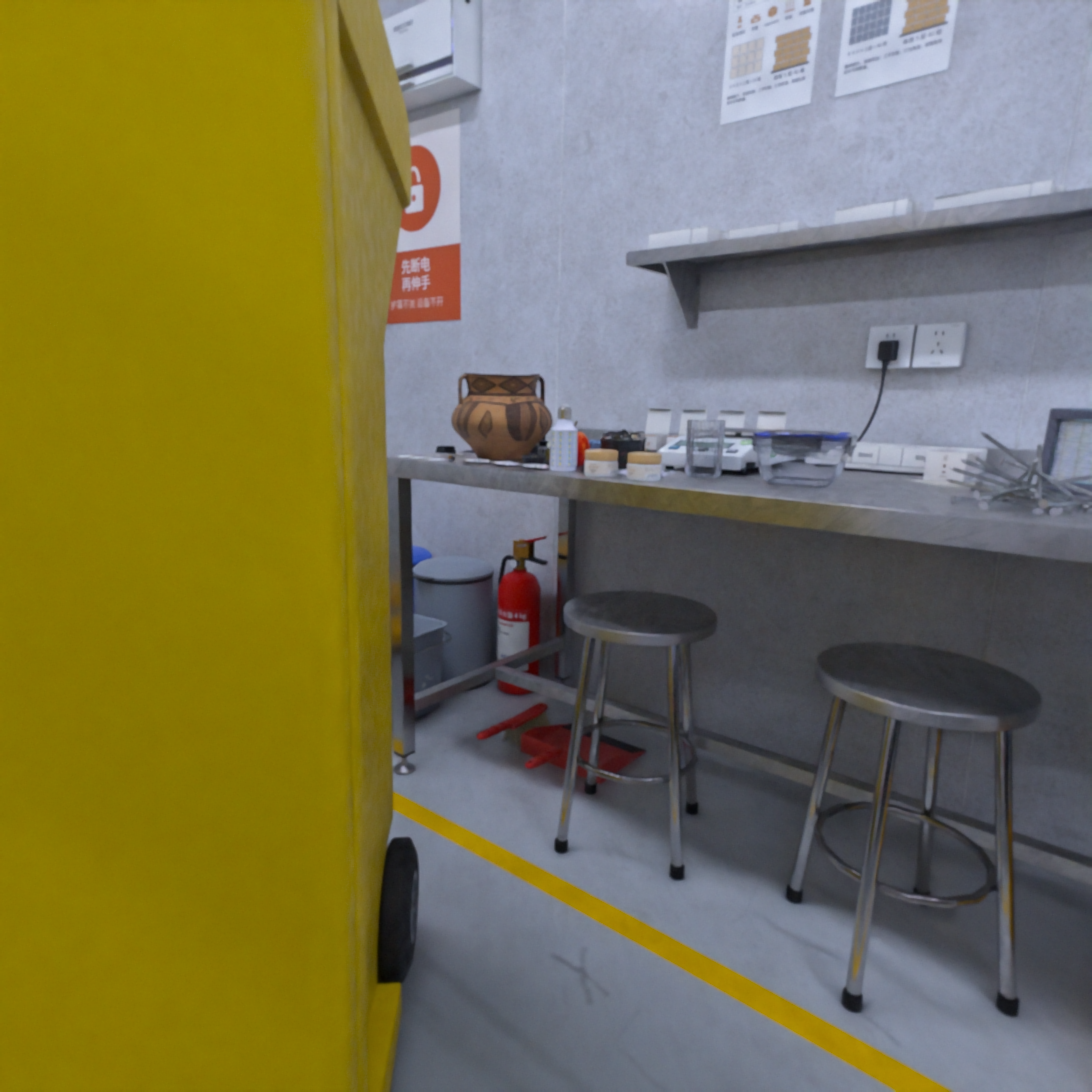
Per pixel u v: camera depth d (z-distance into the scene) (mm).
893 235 1495
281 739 559
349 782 610
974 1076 1008
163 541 524
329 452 536
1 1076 590
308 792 569
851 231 1406
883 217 1426
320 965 598
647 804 1622
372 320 826
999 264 1440
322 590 546
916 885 1332
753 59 1665
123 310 494
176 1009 593
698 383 1857
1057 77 1354
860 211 1450
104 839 562
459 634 2173
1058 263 1385
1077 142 1348
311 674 552
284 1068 611
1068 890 1390
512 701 2148
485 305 2258
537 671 2215
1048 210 1224
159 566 527
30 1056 589
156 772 555
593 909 1290
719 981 1143
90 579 525
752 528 1824
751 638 1870
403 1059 1002
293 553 533
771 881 1379
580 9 1916
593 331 2029
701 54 1738
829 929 1262
